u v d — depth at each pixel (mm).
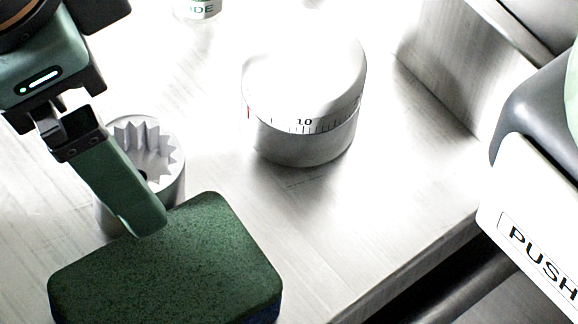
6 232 722
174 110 764
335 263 725
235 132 760
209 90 772
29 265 714
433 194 748
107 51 780
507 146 531
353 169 753
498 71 713
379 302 733
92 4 552
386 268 725
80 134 554
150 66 777
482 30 704
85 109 558
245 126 746
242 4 802
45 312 701
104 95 766
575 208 519
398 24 767
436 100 778
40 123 547
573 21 666
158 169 714
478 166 758
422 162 757
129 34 787
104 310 669
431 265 750
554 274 553
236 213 735
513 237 563
